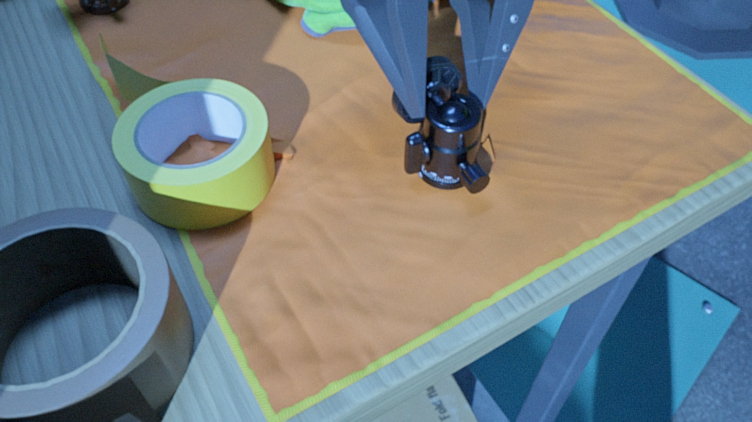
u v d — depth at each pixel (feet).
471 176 1.128
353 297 1.067
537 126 1.320
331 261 1.111
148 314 0.869
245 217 1.164
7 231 0.952
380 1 1.096
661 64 1.446
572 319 1.882
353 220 1.166
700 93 1.387
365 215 1.173
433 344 1.018
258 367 0.989
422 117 1.219
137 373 0.852
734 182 1.235
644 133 1.310
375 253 1.122
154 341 0.860
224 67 1.426
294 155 1.257
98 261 1.028
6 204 1.185
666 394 4.030
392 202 1.193
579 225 1.164
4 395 0.797
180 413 0.946
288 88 1.385
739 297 4.516
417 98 1.082
